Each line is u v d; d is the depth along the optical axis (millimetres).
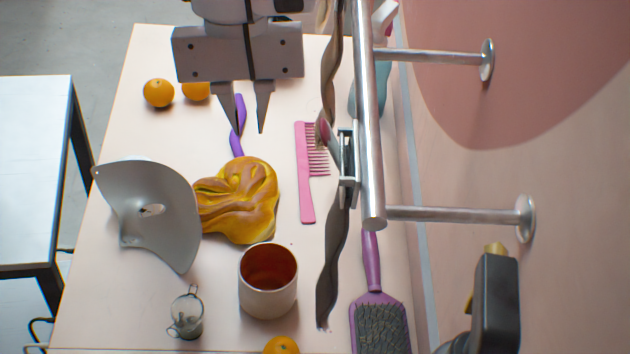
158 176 985
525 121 616
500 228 671
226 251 1030
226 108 803
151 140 1157
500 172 679
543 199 567
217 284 994
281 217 1078
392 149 1190
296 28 756
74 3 2713
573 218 509
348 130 645
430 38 1032
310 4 717
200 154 1146
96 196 1074
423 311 930
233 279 1001
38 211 1082
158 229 1012
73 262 997
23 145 1163
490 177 710
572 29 526
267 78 776
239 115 1188
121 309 956
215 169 1129
